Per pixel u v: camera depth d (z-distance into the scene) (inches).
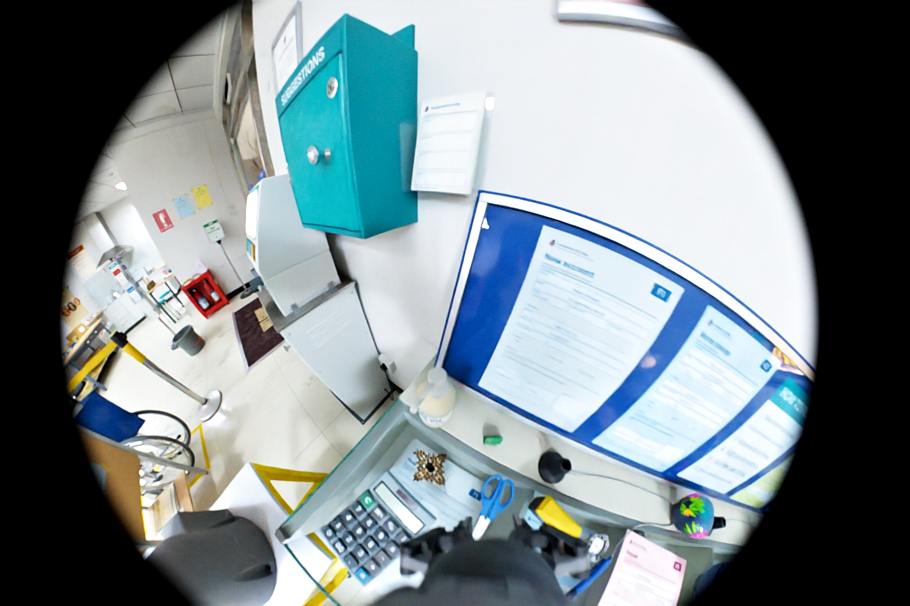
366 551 5.28
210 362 44.31
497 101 5.23
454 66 4.60
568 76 3.02
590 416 9.00
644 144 3.14
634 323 6.45
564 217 6.72
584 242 6.85
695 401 4.66
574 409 9.51
